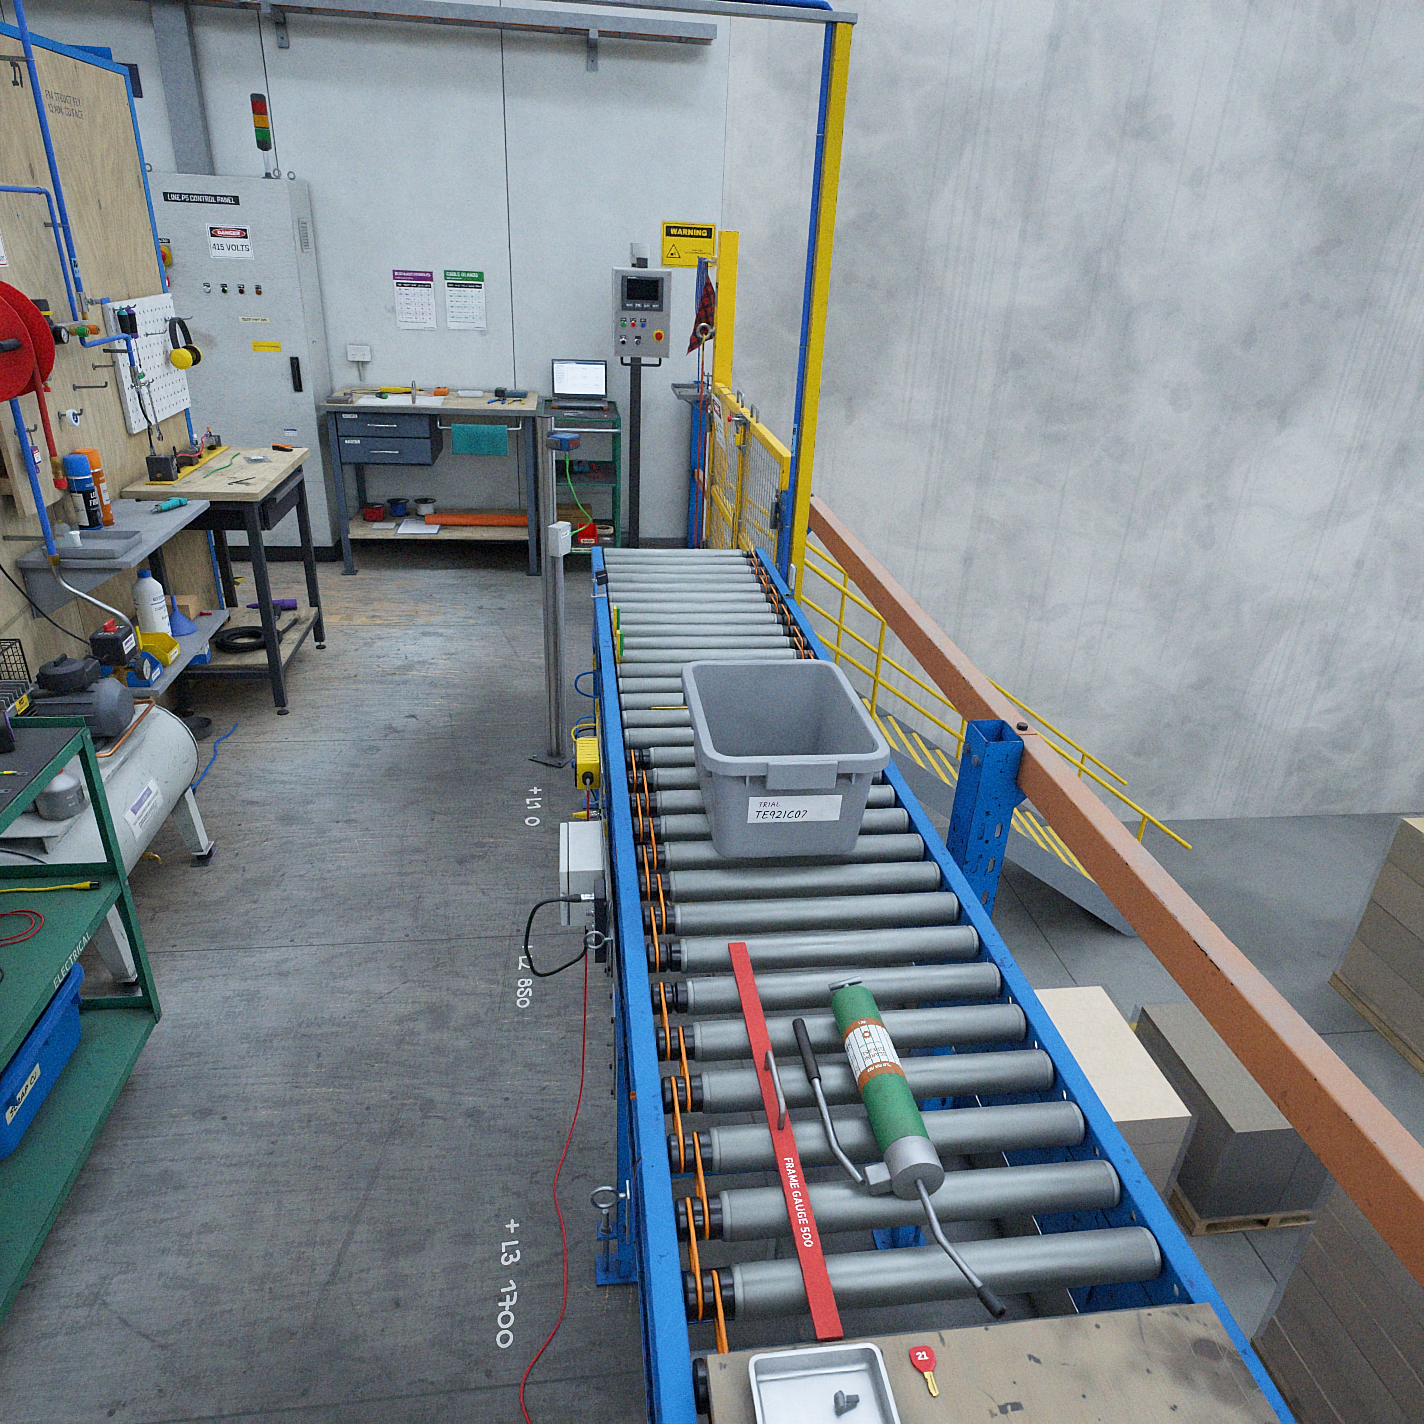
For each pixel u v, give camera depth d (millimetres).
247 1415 1621
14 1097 1809
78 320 2899
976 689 1967
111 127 3396
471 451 5164
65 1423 1598
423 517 5653
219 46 4818
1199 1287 993
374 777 3478
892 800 1852
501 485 5917
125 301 3434
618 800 1785
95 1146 2068
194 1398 1640
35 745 1827
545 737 3809
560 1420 1636
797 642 2515
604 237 5404
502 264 5397
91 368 3102
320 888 2893
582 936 2753
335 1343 1730
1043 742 1770
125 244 3489
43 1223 1729
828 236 2585
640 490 6039
